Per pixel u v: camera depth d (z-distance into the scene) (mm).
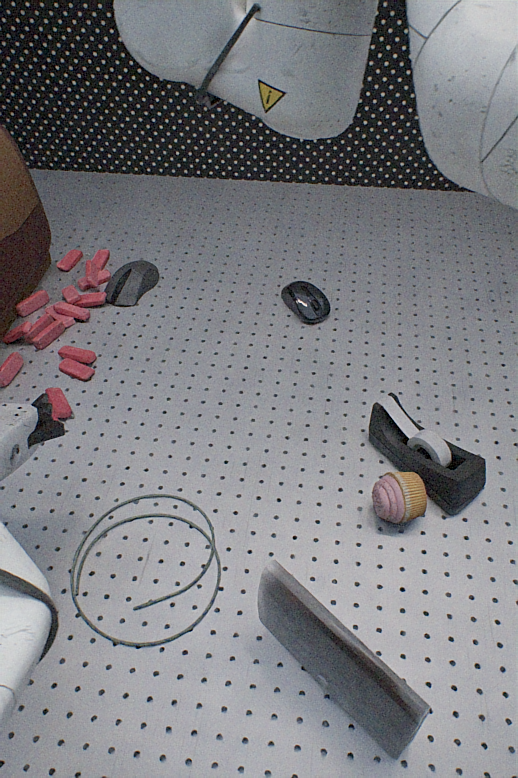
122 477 832
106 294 1064
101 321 1039
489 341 991
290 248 1164
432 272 1109
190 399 921
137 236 1199
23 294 1057
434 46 262
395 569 739
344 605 711
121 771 606
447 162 280
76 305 1056
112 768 607
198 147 1288
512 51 238
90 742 623
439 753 611
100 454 858
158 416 901
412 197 1272
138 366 968
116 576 739
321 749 617
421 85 270
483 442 859
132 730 629
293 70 357
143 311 1054
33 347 1001
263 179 1321
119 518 791
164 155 1311
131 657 677
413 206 1250
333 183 1307
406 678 657
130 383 945
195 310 1053
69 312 1028
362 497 805
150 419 897
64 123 1289
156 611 710
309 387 933
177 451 859
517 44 237
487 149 255
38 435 666
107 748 619
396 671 662
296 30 346
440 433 871
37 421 708
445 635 686
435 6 261
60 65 1204
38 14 1142
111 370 964
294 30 347
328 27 345
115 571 743
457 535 766
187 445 865
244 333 1013
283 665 668
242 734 625
